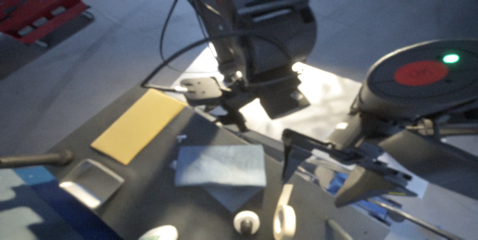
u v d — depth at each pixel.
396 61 0.102
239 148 0.425
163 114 0.461
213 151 0.426
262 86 0.170
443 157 0.076
